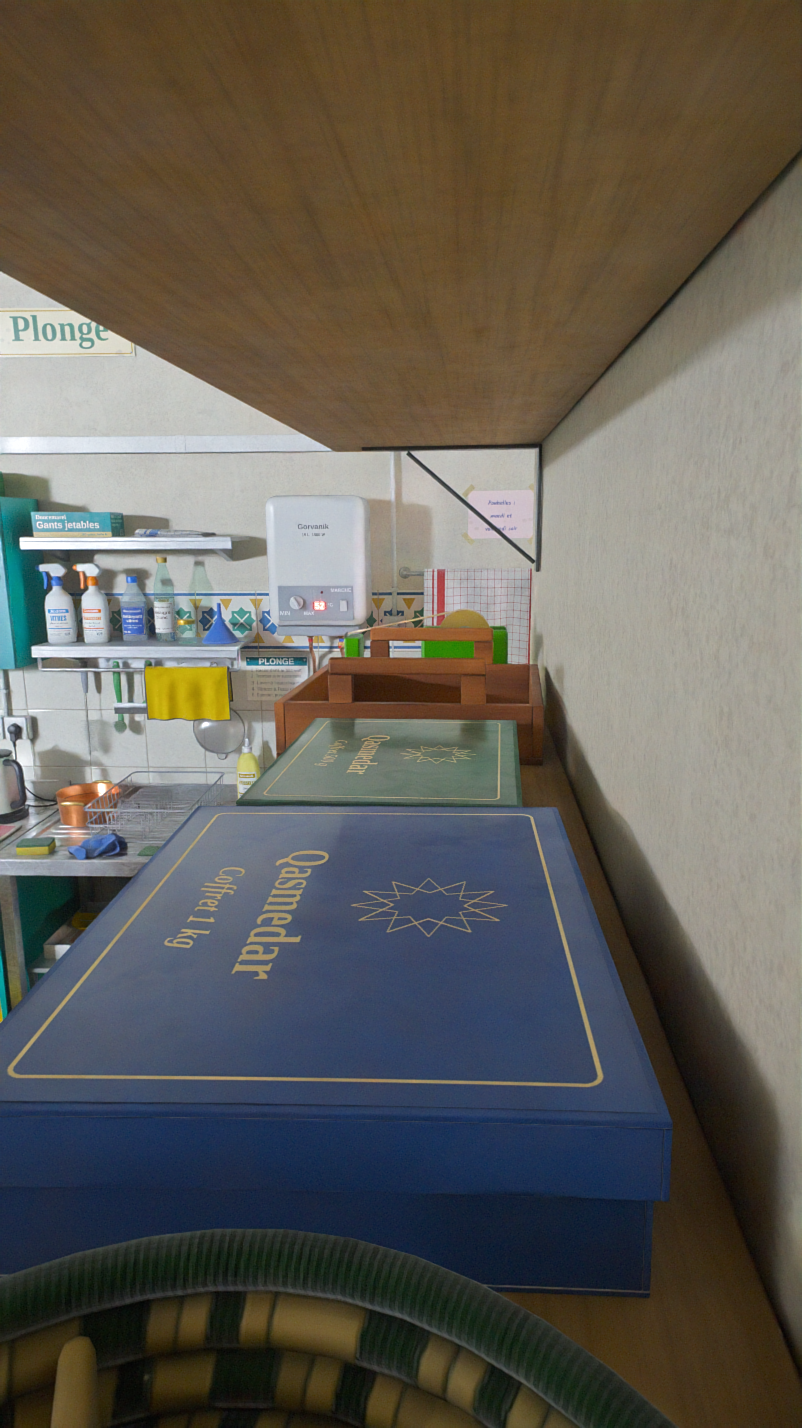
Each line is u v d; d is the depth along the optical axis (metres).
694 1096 0.321
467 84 0.180
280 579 2.713
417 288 0.331
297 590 2.714
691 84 0.182
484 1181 0.225
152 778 3.135
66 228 0.264
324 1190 0.228
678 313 0.352
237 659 2.797
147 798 3.133
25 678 3.087
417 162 0.217
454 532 2.894
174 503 2.932
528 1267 0.233
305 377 0.526
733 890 0.274
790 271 0.230
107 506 2.948
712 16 0.158
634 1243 0.230
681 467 0.344
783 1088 0.232
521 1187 0.225
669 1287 0.237
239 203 0.243
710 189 0.238
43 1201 0.236
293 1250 0.196
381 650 0.949
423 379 0.537
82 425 2.898
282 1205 0.233
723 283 0.290
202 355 0.457
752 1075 0.256
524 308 0.363
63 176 0.226
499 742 0.615
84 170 0.222
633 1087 0.232
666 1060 0.334
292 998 0.276
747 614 0.261
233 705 3.060
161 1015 0.268
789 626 0.227
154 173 0.223
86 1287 0.191
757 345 0.255
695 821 0.319
